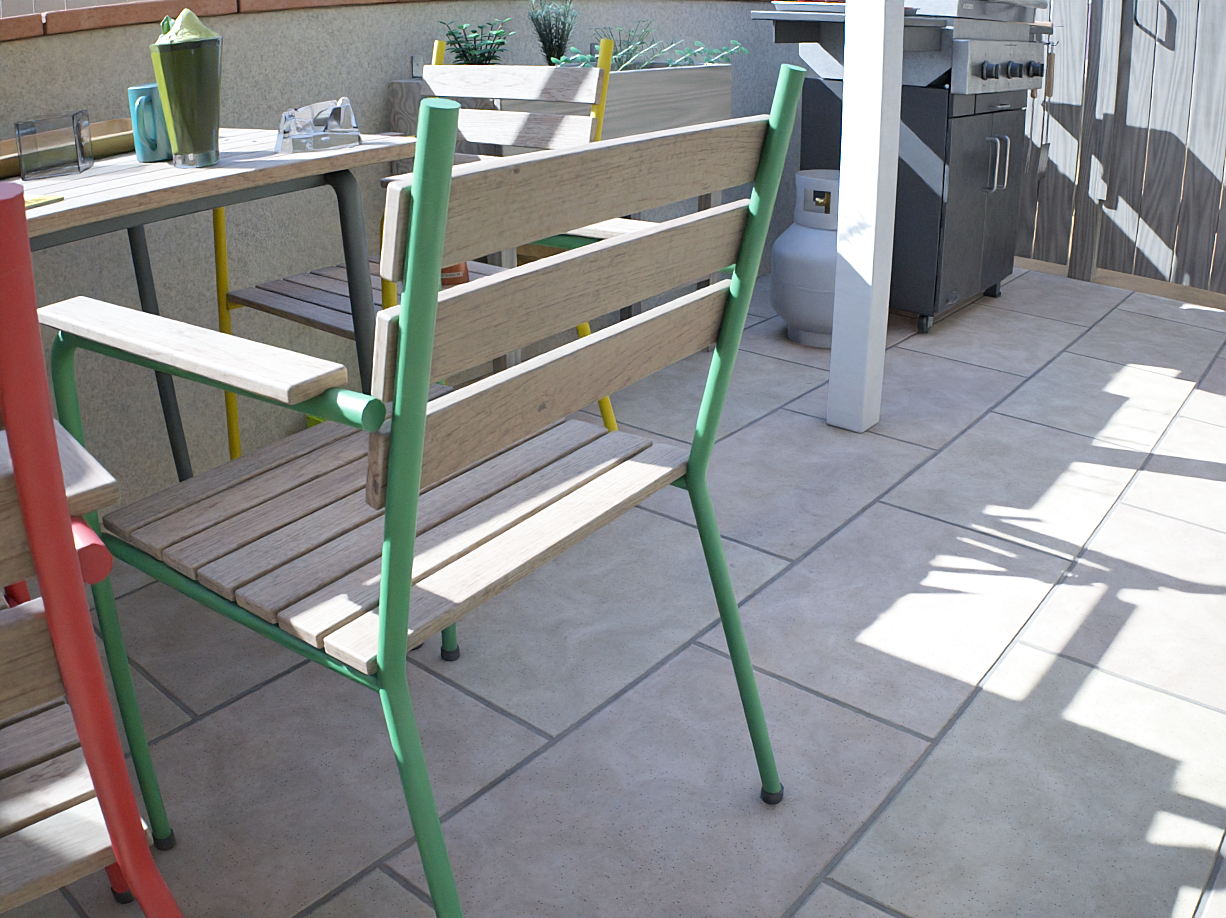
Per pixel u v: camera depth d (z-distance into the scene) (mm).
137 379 1915
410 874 1127
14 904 534
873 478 2062
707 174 853
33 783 619
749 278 967
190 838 1165
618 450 1106
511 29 2406
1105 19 3189
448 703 1423
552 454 1099
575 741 1347
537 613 1634
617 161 739
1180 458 2124
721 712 1398
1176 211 3261
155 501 1008
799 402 2446
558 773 1289
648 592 1687
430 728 1373
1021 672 1450
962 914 1045
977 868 1107
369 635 792
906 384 2553
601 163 724
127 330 769
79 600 458
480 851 1163
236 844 1160
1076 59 3291
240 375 669
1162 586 1646
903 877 1104
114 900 1063
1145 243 3373
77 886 1077
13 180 1201
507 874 1129
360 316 1318
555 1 2488
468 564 891
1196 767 1227
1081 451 2167
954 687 1427
